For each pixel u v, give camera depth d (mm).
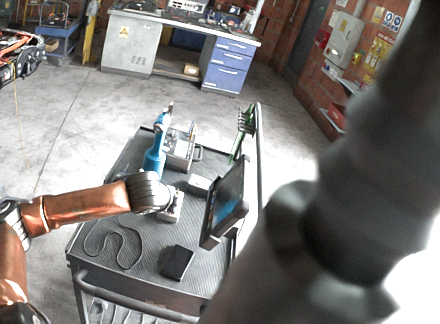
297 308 61
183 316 741
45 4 4551
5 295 252
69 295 1429
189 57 5354
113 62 3790
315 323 60
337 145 68
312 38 5230
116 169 1177
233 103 4238
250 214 2513
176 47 5637
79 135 2625
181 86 4188
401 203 52
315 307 58
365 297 61
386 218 53
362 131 54
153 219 1035
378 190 54
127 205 554
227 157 1496
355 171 58
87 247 844
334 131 4131
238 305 78
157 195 569
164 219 1042
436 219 53
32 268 1454
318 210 68
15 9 4663
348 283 63
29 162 2123
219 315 88
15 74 1635
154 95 3720
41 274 1452
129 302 721
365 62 3606
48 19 3244
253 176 2970
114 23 3490
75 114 2868
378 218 53
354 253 60
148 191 559
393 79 51
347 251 61
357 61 3733
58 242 1685
